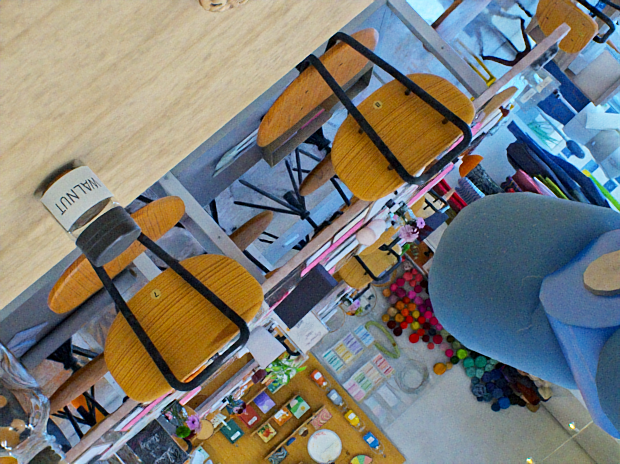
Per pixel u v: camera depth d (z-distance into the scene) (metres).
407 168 2.340
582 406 8.021
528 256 0.106
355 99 5.691
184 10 0.390
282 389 9.018
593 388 0.100
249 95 0.557
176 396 3.289
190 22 0.404
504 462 9.034
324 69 2.358
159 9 0.371
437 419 9.080
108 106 0.414
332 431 8.962
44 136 0.391
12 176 0.400
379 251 5.165
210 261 2.260
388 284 9.239
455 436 9.059
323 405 8.989
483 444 9.056
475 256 0.112
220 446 8.906
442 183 7.755
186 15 0.395
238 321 2.155
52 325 3.521
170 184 3.081
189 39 0.419
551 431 9.101
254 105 3.141
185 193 3.078
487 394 9.037
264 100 3.146
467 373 9.058
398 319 9.135
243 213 6.060
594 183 7.694
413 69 6.271
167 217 2.482
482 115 2.806
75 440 8.916
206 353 2.186
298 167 5.299
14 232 0.458
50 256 0.531
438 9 5.324
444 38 3.487
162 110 0.469
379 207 2.971
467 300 0.112
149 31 0.381
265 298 2.767
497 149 8.325
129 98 0.424
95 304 3.577
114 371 2.197
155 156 0.521
